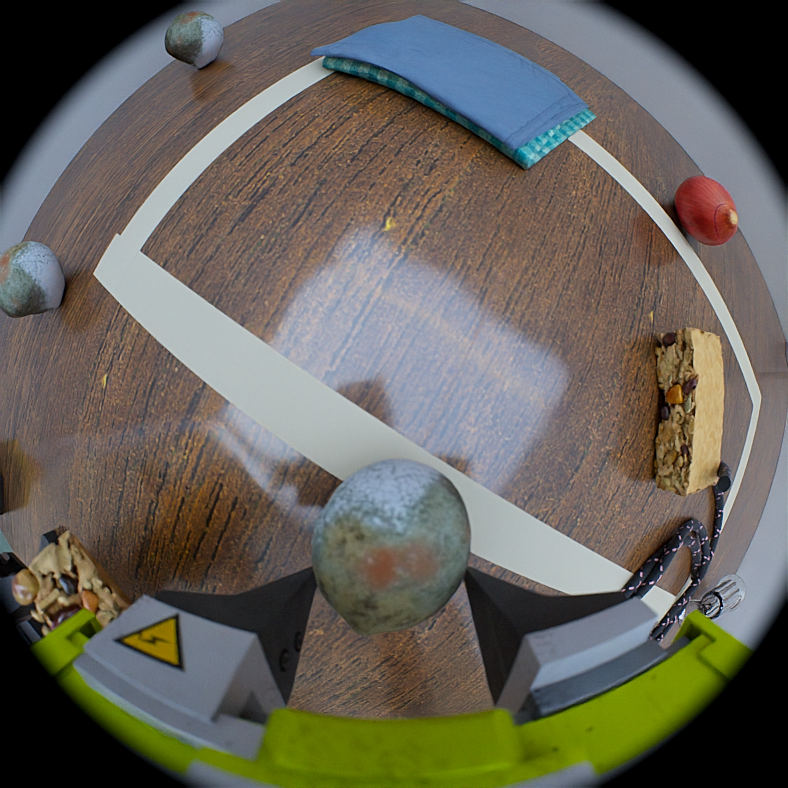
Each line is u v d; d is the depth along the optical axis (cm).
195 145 13.4
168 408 13.7
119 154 12.6
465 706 15.3
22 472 11.9
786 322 18.4
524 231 15.1
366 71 12.8
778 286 16.9
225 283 13.9
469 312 14.8
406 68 11.7
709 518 17.2
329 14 13.6
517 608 6.4
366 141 14.3
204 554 13.9
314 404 14.3
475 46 13.0
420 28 12.5
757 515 19.3
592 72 16.2
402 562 8.1
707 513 17.1
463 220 14.8
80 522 12.9
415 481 10.0
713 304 16.8
